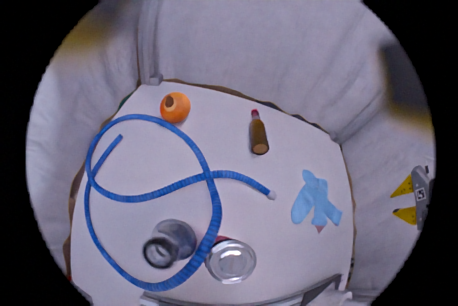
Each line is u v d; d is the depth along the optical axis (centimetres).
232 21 24.6
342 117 45.2
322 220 30.1
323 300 12.2
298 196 33.6
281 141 41.9
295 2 14.1
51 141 8.3
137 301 10.4
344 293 10.2
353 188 41.8
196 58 35.4
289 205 31.9
